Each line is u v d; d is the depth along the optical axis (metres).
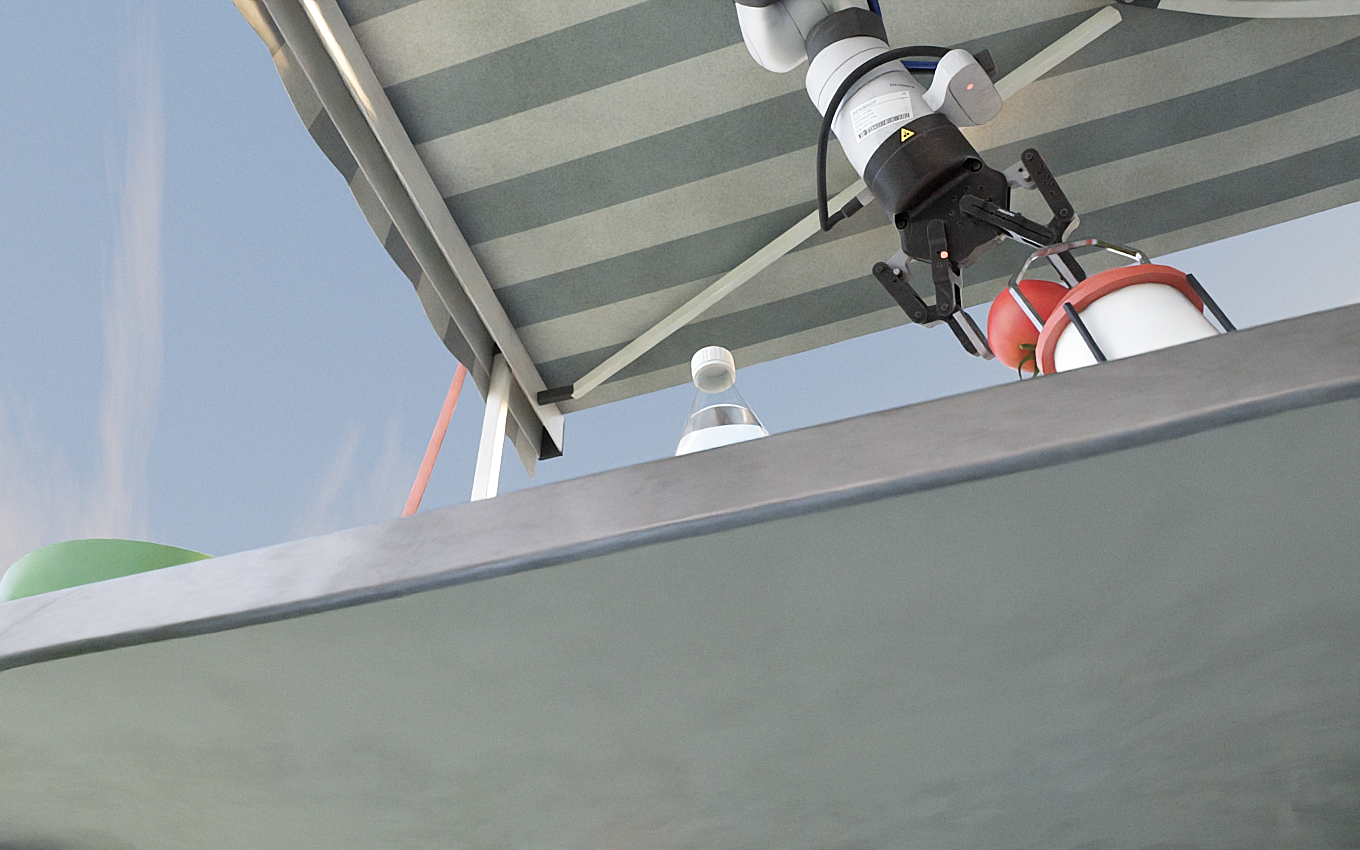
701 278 1.629
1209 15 1.306
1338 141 1.524
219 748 0.403
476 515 0.276
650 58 1.308
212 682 0.349
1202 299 0.393
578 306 1.663
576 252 1.568
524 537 0.262
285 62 1.142
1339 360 0.218
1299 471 0.269
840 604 0.318
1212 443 0.256
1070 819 0.548
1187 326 0.376
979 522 0.281
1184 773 0.494
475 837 0.511
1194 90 1.406
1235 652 0.370
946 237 0.562
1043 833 0.569
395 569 0.270
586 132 1.395
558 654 0.339
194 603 0.287
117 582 0.308
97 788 0.445
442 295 1.508
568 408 1.880
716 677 0.359
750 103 1.375
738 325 1.729
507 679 0.354
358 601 0.271
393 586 0.266
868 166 0.589
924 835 0.548
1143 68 1.368
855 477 0.241
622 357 1.663
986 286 1.709
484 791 0.451
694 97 1.361
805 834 0.530
